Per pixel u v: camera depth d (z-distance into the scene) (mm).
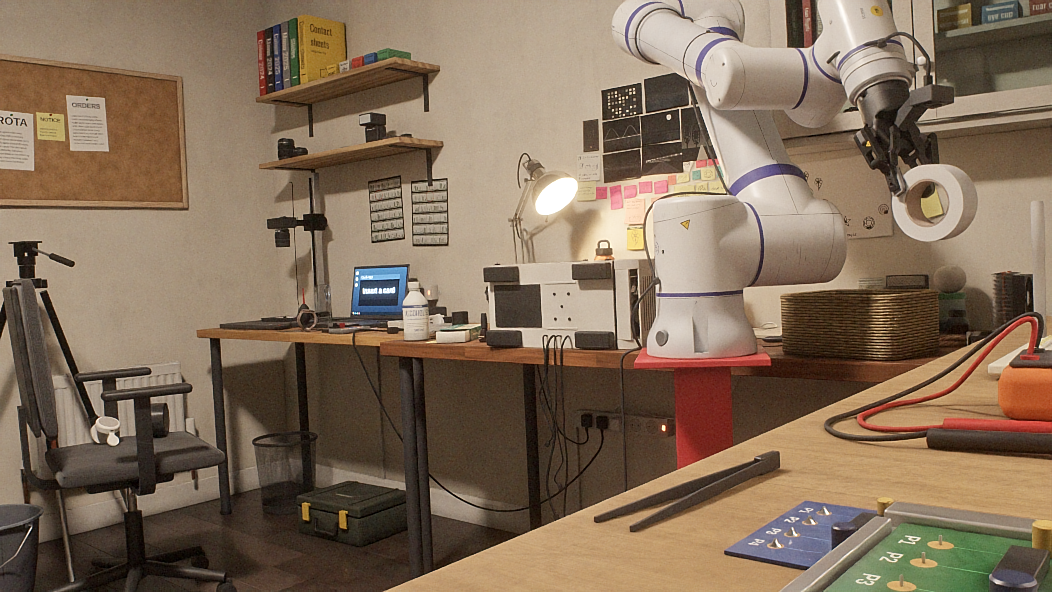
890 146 1218
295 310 3859
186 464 2387
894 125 1228
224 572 2521
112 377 2720
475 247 3111
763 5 2164
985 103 1828
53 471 2346
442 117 3183
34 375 2202
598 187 2743
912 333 1583
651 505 352
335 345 3682
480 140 3066
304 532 3128
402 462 3441
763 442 459
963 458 402
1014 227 1978
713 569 278
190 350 3600
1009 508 322
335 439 3721
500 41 2978
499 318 2165
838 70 1305
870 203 2192
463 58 3097
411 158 3305
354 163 3530
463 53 3096
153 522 3345
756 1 2175
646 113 2614
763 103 1385
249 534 3150
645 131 2618
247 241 3813
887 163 1210
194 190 3621
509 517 3060
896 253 2159
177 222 3562
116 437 2543
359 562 2804
